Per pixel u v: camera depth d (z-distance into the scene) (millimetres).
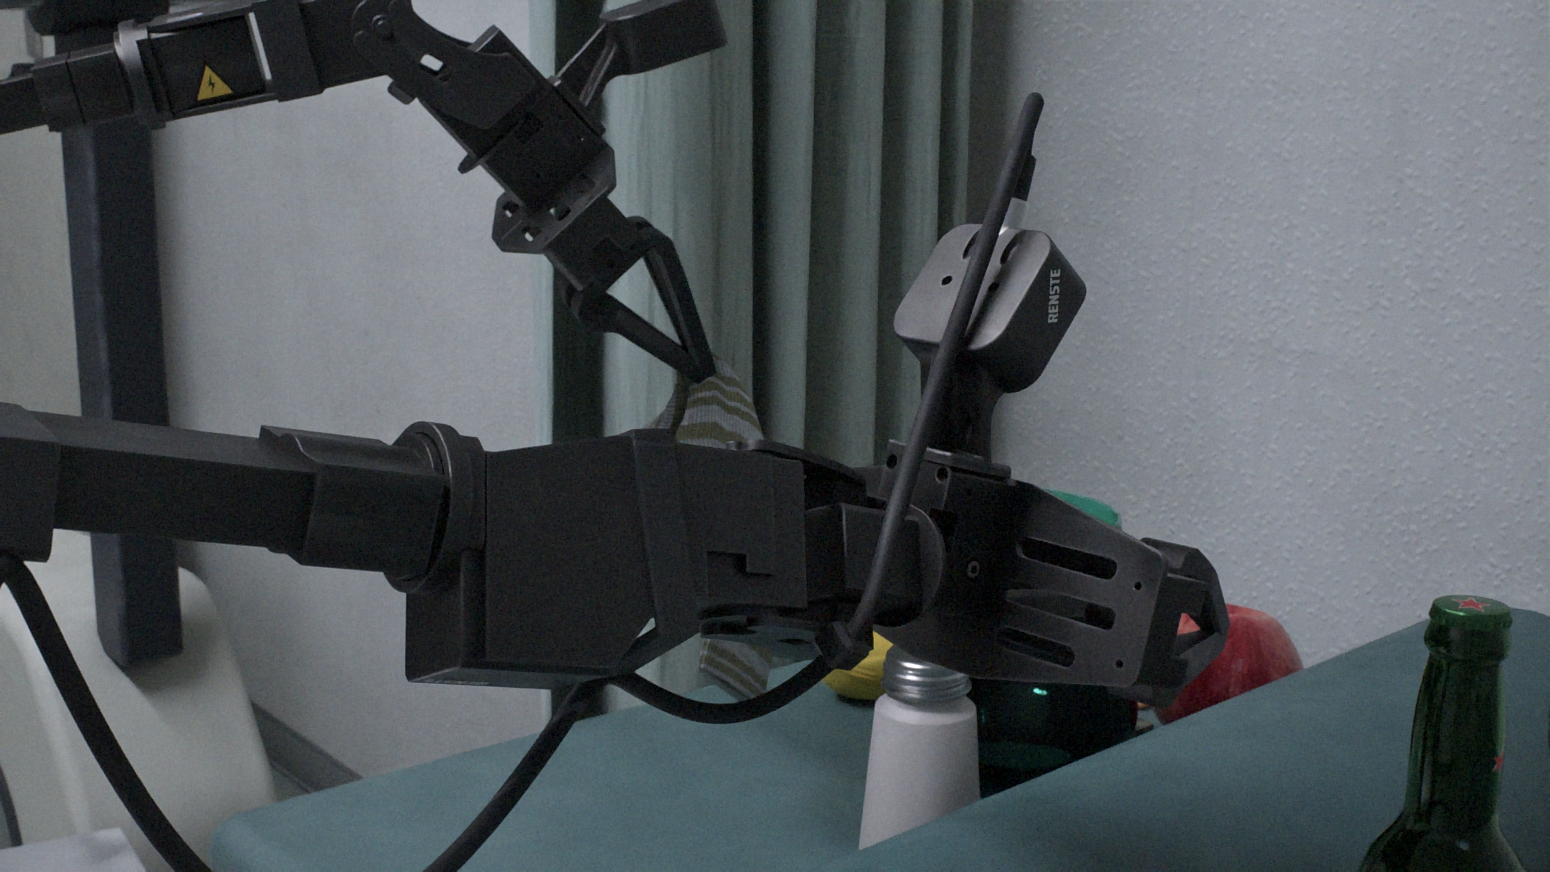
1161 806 772
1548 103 1074
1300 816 788
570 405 1314
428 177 2041
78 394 2440
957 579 630
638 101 1179
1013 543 641
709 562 557
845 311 1311
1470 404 1137
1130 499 1351
